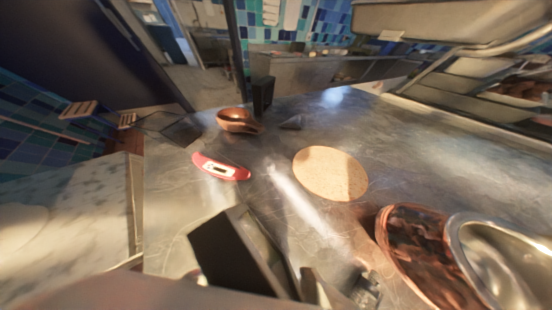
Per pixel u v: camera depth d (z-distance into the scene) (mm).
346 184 218
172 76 2867
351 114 416
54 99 979
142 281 53
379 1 178
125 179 277
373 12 193
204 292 51
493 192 228
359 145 301
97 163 301
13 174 604
